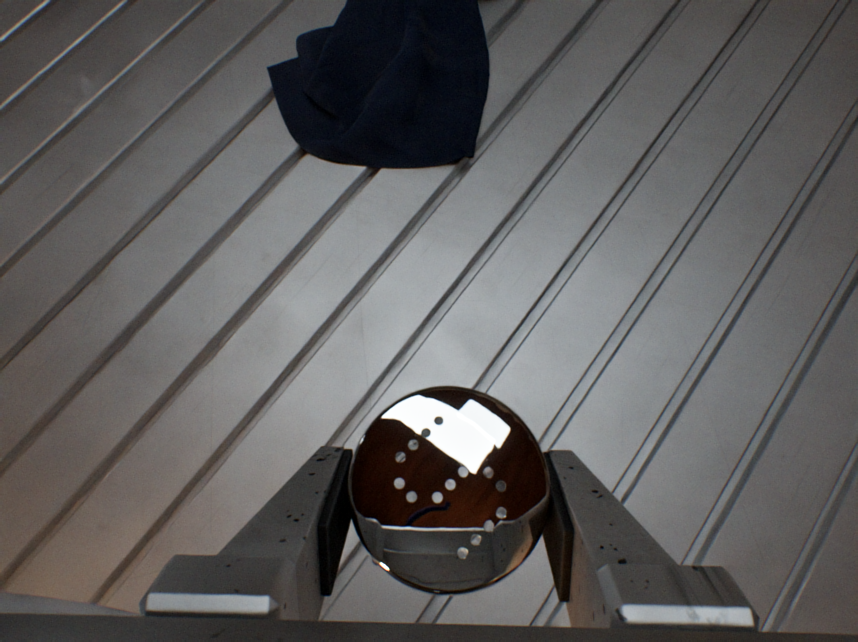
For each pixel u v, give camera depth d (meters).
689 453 0.430
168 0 0.578
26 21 0.575
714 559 0.407
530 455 0.128
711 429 0.436
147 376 0.455
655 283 0.487
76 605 0.272
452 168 0.512
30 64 0.555
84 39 0.568
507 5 0.571
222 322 0.468
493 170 0.511
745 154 0.527
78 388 0.462
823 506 0.417
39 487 0.429
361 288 0.489
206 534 0.417
